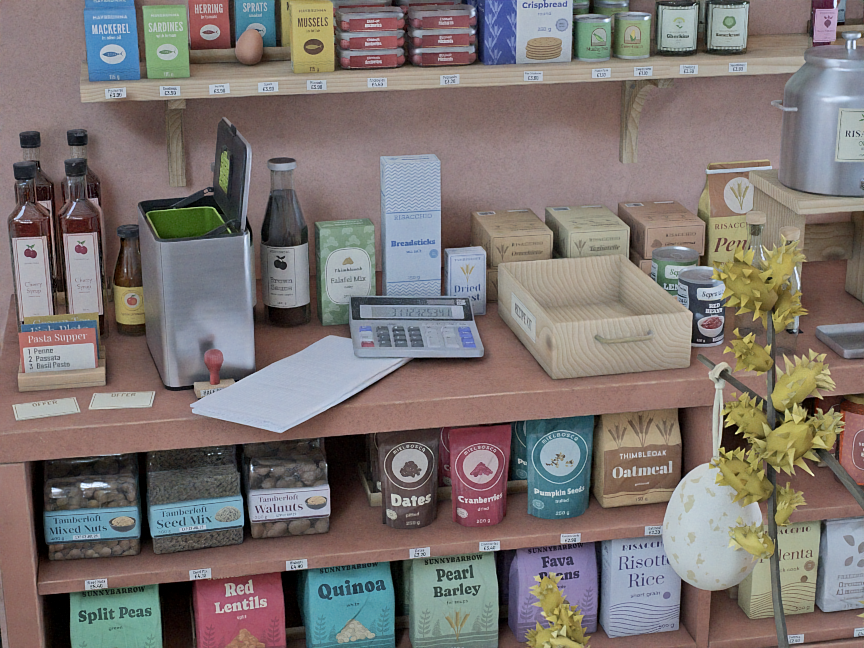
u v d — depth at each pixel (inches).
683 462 95.72
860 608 99.54
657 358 90.30
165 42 93.48
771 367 26.21
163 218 92.30
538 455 92.32
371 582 93.25
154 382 89.19
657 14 100.30
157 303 87.18
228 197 88.12
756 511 28.58
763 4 107.83
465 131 106.69
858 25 106.35
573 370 89.33
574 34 99.29
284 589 101.19
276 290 96.89
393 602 93.72
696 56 100.41
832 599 98.77
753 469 26.35
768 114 110.51
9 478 83.49
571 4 97.68
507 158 107.88
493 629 94.57
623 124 107.83
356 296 97.22
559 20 97.86
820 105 92.45
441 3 100.62
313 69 95.68
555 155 108.47
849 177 93.13
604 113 108.17
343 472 99.23
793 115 94.19
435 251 97.97
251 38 97.12
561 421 92.12
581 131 108.27
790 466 26.01
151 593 90.70
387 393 87.46
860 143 92.43
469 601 93.68
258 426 81.38
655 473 94.15
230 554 89.03
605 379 89.30
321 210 106.55
